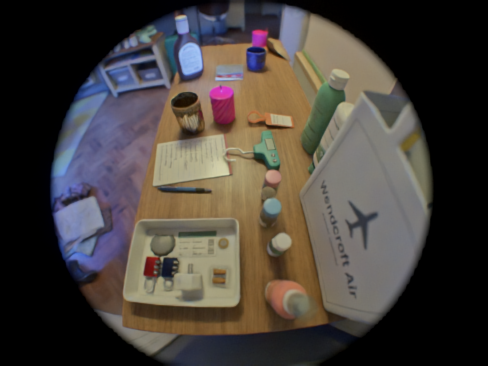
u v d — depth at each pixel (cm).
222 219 34.0
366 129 17.0
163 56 167.5
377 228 16.2
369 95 17.4
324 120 35.9
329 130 31.8
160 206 39.7
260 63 65.0
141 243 34.4
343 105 28.2
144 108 174.1
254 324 28.5
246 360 44.0
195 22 259.3
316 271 32.6
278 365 38.7
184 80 66.0
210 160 45.4
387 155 14.4
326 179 27.0
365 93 17.2
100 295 90.3
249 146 48.0
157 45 148.2
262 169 44.3
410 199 12.0
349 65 40.6
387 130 14.1
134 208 118.9
